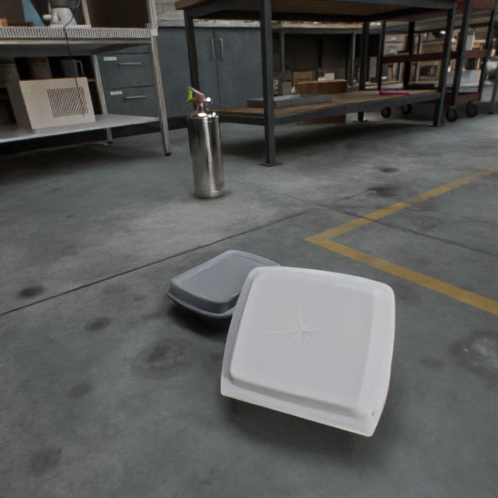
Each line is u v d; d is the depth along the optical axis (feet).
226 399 2.017
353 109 7.810
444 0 8.514
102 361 2.351
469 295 2.761
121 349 2.444
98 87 9.945
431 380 2.050
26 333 2.666
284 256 3.518
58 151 9.863
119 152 9.163
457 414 1.845
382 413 1.876
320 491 1.550
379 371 1.690
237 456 1.714
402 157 6.883
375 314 1.713
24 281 3.381
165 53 11.386
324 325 1.753
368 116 12.603
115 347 2.466
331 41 17.558
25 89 7.438
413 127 9.938
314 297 1.821
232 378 1.807
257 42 13.101
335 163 6.769
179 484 1.613
